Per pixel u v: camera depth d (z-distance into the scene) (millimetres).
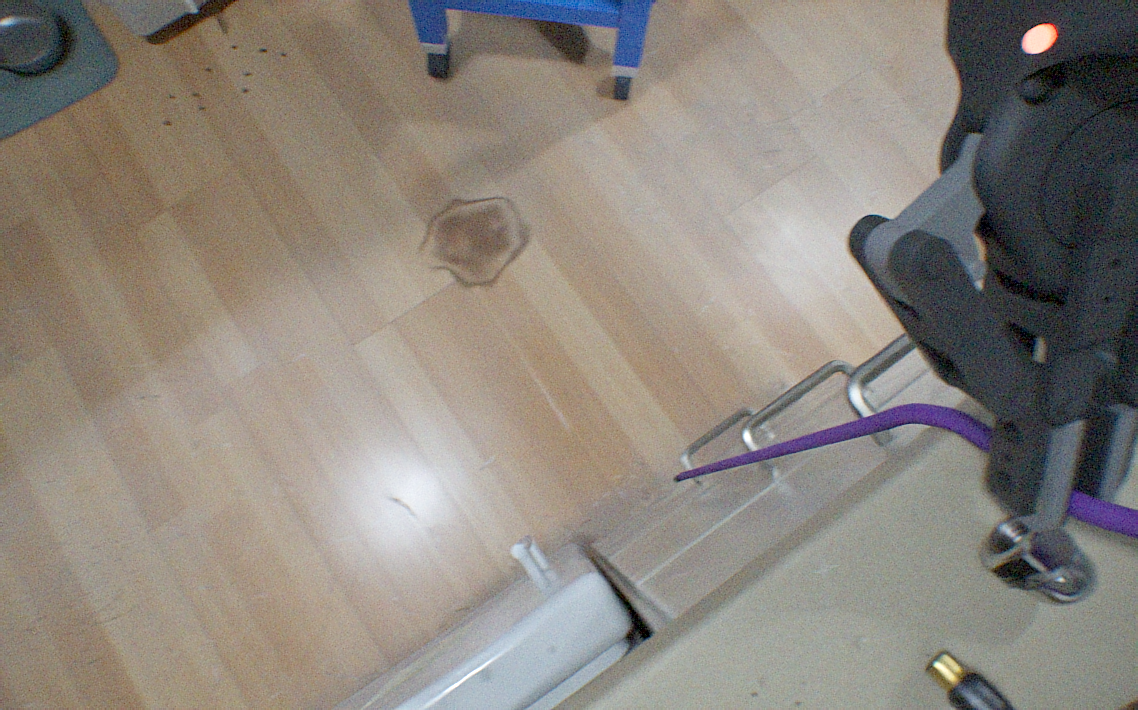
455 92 1147
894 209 1109
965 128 154
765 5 1188
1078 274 153
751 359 1055
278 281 1076
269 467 1016
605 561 719
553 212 1103
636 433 1030
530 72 1156
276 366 1048
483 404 1038
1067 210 149
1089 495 189
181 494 1007
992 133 143
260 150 1123
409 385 1043
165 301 1068
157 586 979
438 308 1069
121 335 1057
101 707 943
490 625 599
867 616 218
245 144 1125
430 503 1007
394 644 966
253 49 1164
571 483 1014
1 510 999
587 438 1028
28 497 1003
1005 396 166
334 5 1183
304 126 1133
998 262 168
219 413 1032
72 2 1179
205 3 1185
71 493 1005
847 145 1132
